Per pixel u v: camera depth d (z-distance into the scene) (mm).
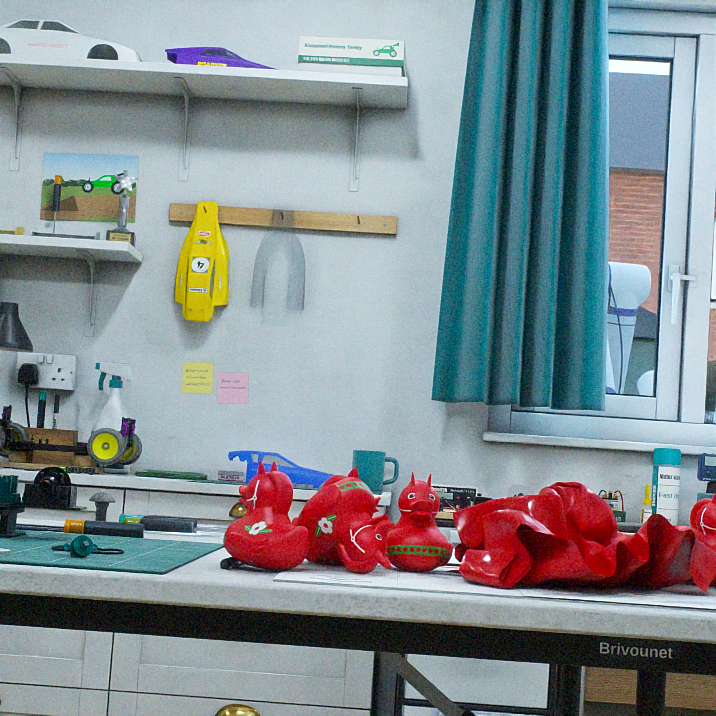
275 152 3552
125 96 3575
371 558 1291
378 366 3502
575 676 1749
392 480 3407
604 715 3419
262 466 1297
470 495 3282
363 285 3519
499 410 3535
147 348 3522
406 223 3528
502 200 3472
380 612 1141
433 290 3513
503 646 1203
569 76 3483
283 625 1210
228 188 3548
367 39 3352
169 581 1149
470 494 3282
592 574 1225
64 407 3517
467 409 3487
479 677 2869
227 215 3526
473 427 3483
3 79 3523
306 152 3550
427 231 3525
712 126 3576
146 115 3569
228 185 3549
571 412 3552
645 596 1249
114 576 1150
